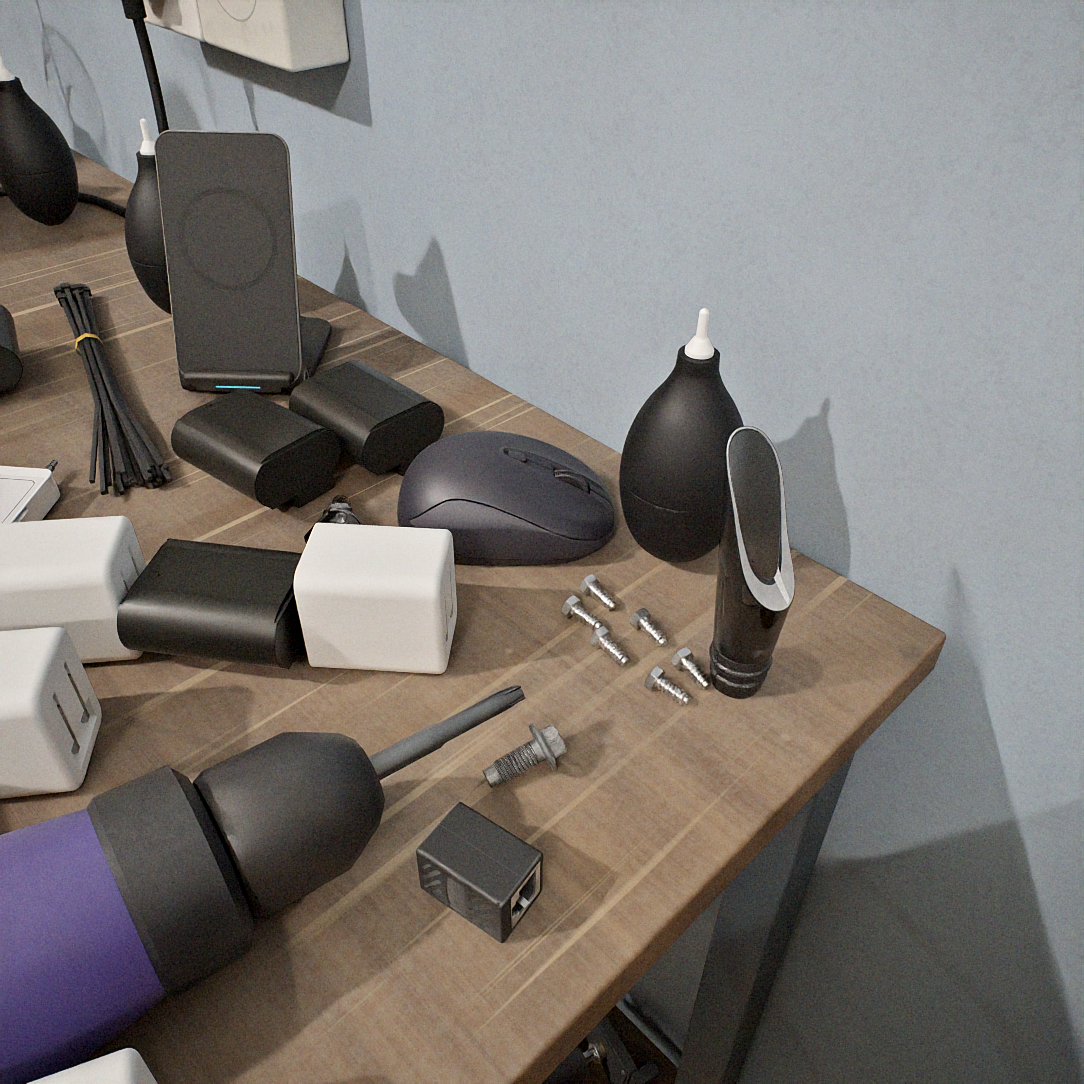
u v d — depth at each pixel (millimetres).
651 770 304
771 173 339
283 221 451
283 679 332
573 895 269
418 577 308
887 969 497
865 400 352
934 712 395
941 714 393
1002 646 356
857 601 368
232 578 325
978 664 368
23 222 663
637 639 350
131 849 219
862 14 292
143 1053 235
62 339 528
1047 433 308
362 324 549
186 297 462
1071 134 265
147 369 503
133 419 449
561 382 478
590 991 248
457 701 325
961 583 357
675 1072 705
